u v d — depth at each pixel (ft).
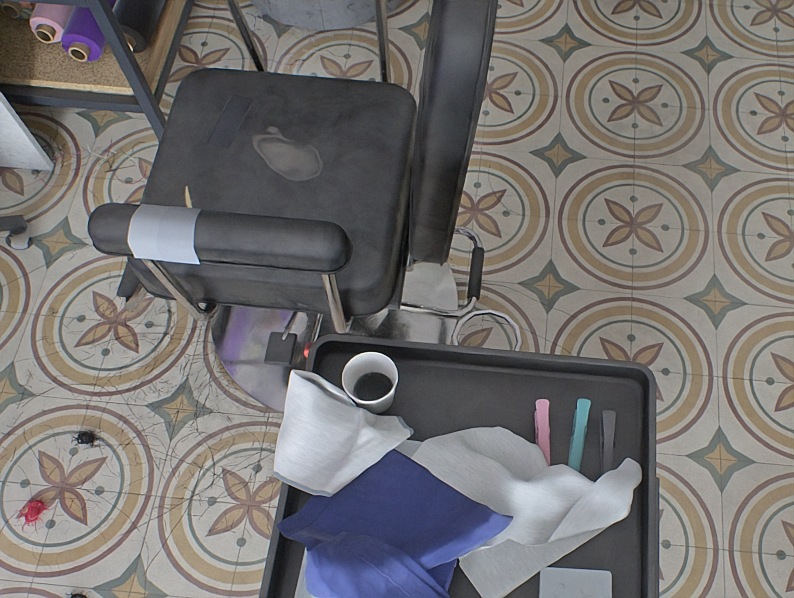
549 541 2.626
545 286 6.180
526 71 7.089
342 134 4.647
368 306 4.443
